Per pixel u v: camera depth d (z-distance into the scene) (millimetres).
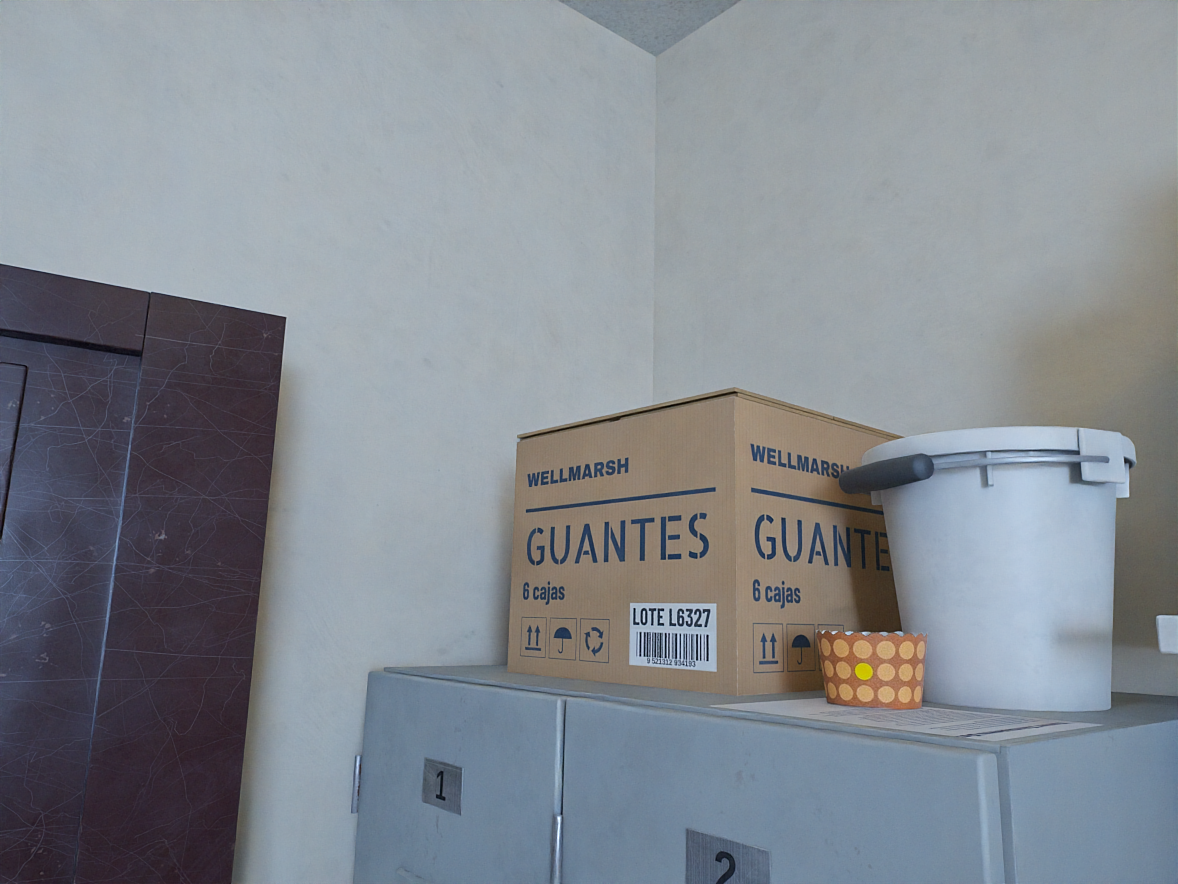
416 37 1080
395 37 1060
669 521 695
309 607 895
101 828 627
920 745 410
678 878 505
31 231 782
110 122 837
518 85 1176
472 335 1070
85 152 819
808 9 1136
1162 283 771
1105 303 805
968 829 385
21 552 644
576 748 589
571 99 1236
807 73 1122
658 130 1335
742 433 665
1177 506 738
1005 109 908
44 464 660
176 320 708
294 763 864
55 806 630
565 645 764
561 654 766
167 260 853
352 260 980
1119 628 758
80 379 682
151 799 646
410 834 731
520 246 1139
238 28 933
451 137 1093
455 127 1099
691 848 500
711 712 528
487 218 1111
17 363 661
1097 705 571
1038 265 858
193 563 686
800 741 457
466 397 1052
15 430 650
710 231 1215
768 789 467
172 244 858
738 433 662
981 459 569
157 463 684
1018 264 873
